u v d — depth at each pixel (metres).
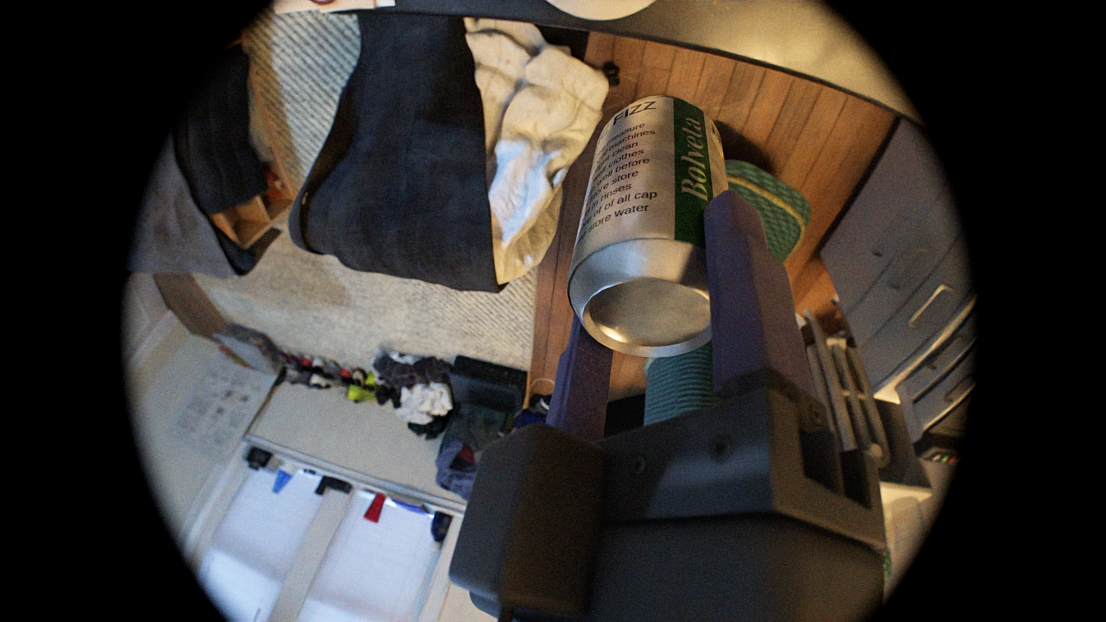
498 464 0.087
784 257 0.945
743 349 0.083
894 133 0.900
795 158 1.046
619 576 0.067
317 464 2.505
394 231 0.550
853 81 0.329
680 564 0.058
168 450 2.406
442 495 2.481
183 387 2.757
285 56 1.111
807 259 1.282
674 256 0.119
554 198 0.792
